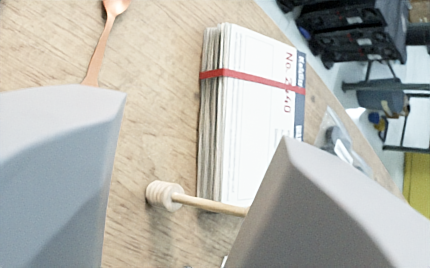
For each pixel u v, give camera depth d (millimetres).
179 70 270
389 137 2904
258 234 56
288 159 53
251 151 301
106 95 54
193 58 278
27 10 167
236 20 306
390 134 2917
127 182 251
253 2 318
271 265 51
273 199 54
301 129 352
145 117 254
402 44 1714
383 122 2620
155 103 259
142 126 253
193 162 295
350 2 1516
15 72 173
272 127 318
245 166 298
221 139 278
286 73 323
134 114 247
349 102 2265
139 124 251
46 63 188
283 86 321
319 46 1877
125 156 247
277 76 314
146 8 235
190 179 295
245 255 60
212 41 276
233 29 266
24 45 173
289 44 368
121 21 223
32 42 177
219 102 273
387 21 1529
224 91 271
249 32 280
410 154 3225
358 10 1511
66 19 191
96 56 211
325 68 1998
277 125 323
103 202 58
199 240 311
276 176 59
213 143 283
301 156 55
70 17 192
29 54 177
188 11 265
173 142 277
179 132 280
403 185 3320
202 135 293
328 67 1973
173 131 275
